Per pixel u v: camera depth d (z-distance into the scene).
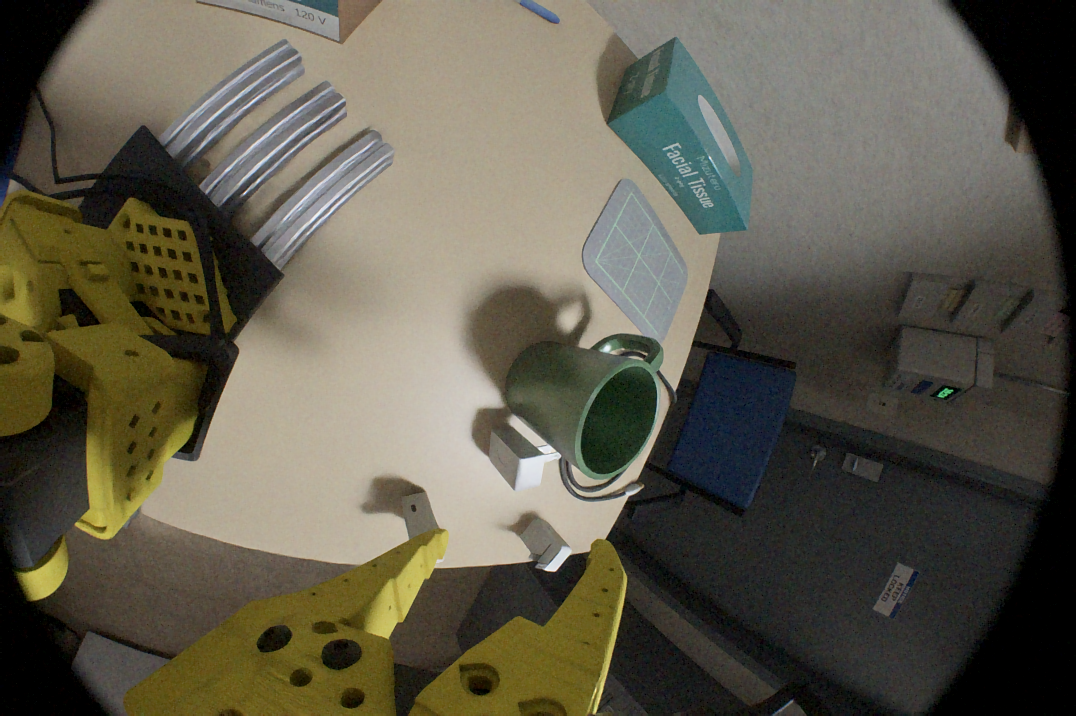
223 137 0.091
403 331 0.176
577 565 1.184
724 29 0.159
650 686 0.519
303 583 0.755
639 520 1.282
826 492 0.665
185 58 0.056
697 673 0.568
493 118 0.175
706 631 0.669
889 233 0.226
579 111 0.211
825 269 0.394
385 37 0.120
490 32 0.154
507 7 0.152
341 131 0.128
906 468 0.439
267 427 0.137
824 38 0.100
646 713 0.416
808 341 0.668
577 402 0.145
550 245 0.221
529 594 0.983
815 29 0.099
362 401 0.169
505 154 0.186
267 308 0.129
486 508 0.237
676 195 0.289
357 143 0.121
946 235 0.139
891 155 0.143
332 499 0.165
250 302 0.106
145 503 0.087
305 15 0.080
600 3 0.192
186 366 0.056
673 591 0.887
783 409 0.566
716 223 0.301
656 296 0.304
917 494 0.373
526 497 0.259
